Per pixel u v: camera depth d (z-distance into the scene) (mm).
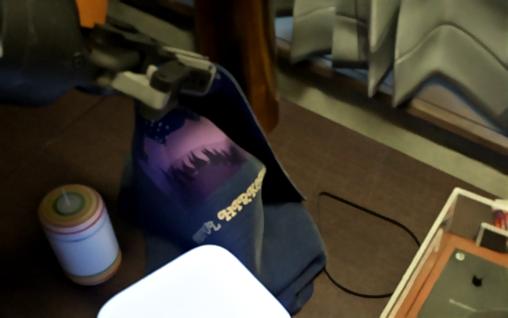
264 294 494
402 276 631
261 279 585
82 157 708
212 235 568
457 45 694
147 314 480
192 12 815
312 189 686
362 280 629
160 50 461
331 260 641
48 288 624
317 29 719
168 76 418
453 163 770
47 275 632
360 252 646
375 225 662
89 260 598
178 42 887
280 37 785
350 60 722
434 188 687
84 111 744
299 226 632
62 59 383
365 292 622
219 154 549
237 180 556
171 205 602
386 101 744
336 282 622
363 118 799
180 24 862
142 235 656
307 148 715
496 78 669
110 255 612
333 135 725
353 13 681
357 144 718
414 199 679
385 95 739
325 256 622
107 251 605
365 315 609
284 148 715
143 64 447
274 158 592
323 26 718
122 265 637
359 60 719
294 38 710
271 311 484
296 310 605
